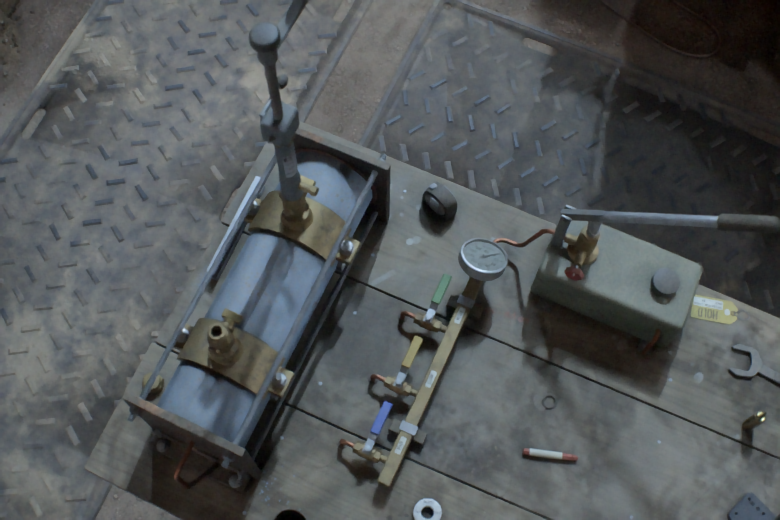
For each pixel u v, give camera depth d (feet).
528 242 6.188
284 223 5.709
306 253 5.721
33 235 9.464
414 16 10.615
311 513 5.737
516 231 6.499
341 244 5.823
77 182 9.708
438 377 5.927
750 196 9.808
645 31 10.570
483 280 5.961
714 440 5.955
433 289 6.324
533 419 5.995
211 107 10.083
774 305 9.332
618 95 10.250
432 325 6.061
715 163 9.951
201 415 5.287
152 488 5.768
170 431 5.561
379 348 6.158
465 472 5.856
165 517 8.426
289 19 4.231
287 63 10.316
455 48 10.436
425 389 5.894
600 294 5.888
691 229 9.639
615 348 6.188
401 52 10.422
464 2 10.677
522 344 6.188
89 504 8.431
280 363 5.567
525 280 6.362
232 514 5.721
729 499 5.805
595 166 9.899
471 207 6.562
